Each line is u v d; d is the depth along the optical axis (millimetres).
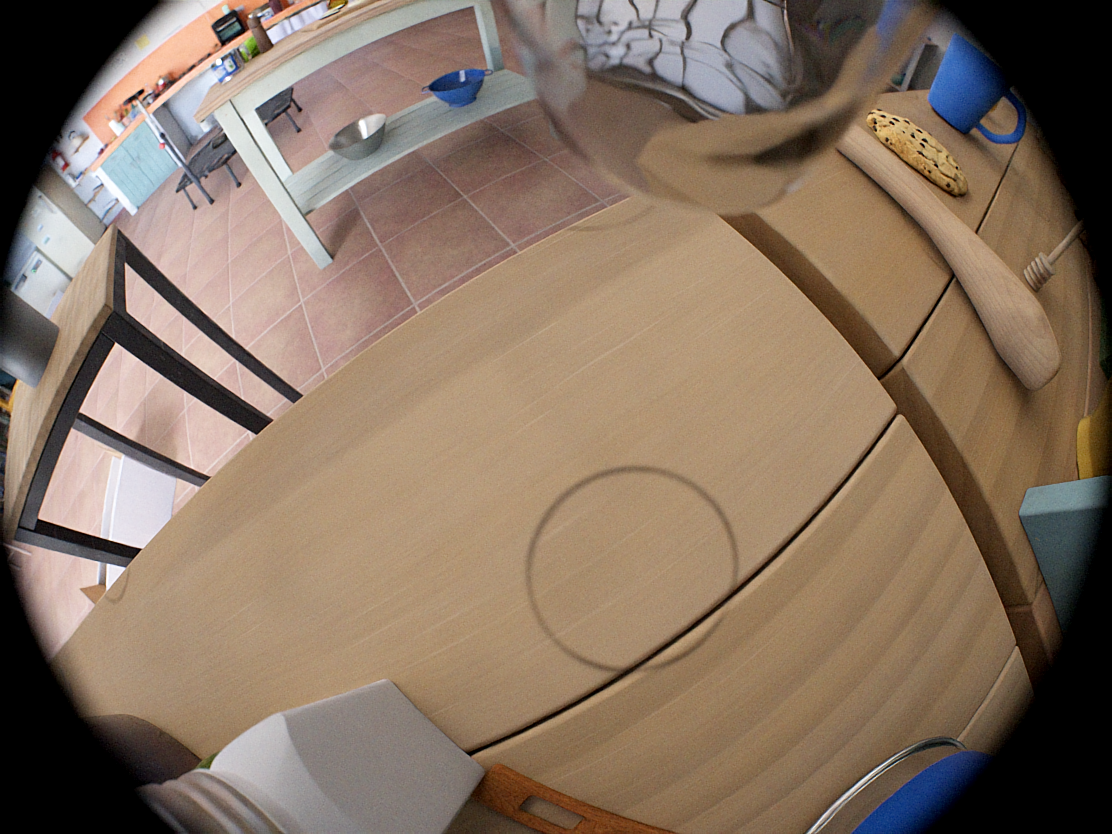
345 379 150
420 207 1453
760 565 113
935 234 140
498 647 111
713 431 130
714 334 142
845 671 93
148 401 1312
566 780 92
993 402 116
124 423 1296
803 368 134
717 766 88
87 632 110
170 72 1929
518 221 1358
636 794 87
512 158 1516
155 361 306
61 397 196
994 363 123
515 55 2065
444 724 102
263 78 673
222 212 1806
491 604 117
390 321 1254
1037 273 126
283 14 2061
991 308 115
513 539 124
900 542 106
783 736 88
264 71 639
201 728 95
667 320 146
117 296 251
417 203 1466
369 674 109
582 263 159
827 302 159
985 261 112
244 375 1260
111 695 94
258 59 716
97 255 282
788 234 159
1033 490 91
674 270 154
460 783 78
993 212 166
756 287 148
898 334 135
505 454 134
